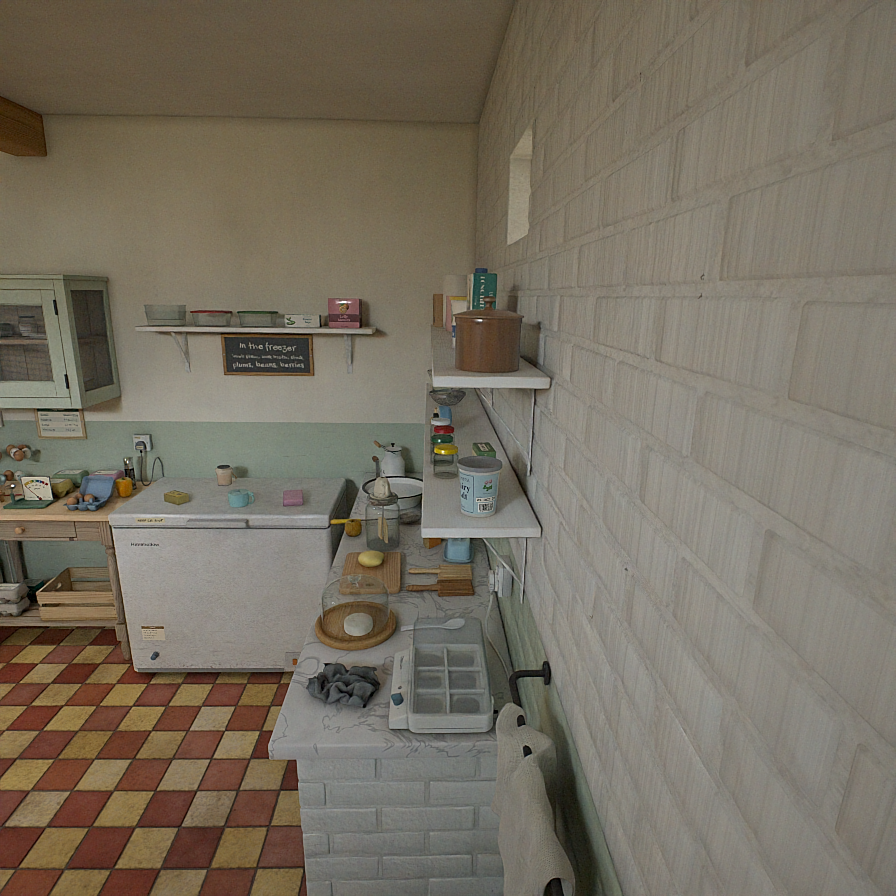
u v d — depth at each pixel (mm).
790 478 358
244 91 2302
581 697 841
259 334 2910
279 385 2995
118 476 2975
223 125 2661
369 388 3019
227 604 2637
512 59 1588
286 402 3020
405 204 2787
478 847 1341
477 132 2715
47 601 2833
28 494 2726
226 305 2877
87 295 2678
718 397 452
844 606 309
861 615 296
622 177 673
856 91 300
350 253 2836
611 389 718
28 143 2529
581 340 866
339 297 2890
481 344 1081
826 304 327
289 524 2539
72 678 2708
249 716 2498
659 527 569
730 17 428
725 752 431
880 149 286
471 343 1088
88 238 2765
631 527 639
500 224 1841
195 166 2702
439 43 1835
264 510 2577
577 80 883
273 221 2782
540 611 1150
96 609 2864
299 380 2992
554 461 1047
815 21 335
